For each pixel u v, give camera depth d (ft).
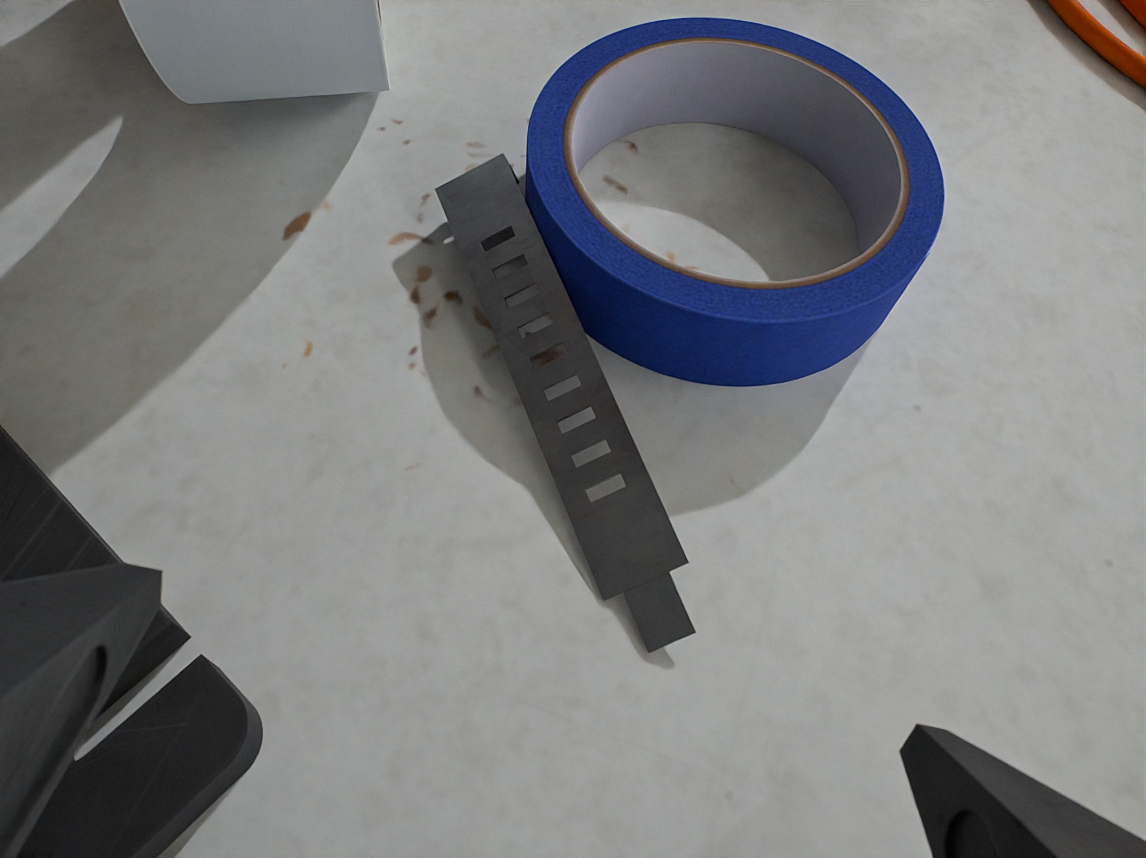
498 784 0.477
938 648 0.535
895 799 0.489
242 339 0.611
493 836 0.464
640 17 0.828
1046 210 0.737
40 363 0.589
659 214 0.701
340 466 0.567
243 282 0.636
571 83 0.649
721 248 0.687
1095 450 0.617
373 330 0.623
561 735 0.493
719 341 0.572
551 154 0.610
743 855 0.468
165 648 0.488
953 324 0.666
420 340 0.622
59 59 0.740
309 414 0.585
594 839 0.467
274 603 0.518
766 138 0.756
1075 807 0.287
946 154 0.763
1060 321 0.676
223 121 0.717
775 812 0.481
